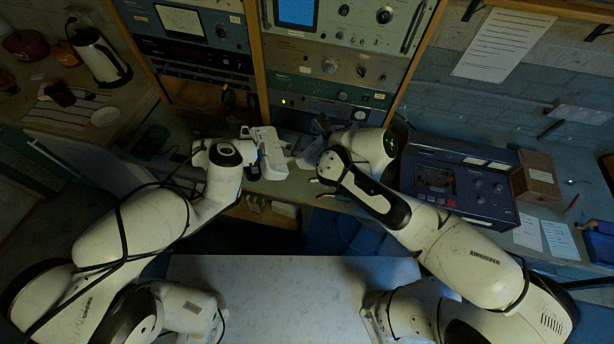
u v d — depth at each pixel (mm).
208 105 1227
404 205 437
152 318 391
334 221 1862
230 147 666
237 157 647
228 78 991
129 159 1073
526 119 1172
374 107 944
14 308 346
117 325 344
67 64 1287
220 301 944
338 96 917
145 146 1073
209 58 930
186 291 665
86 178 1673
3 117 1124
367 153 601
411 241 438
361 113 979
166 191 466
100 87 1193
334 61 815
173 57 966
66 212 1811
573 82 985
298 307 984
